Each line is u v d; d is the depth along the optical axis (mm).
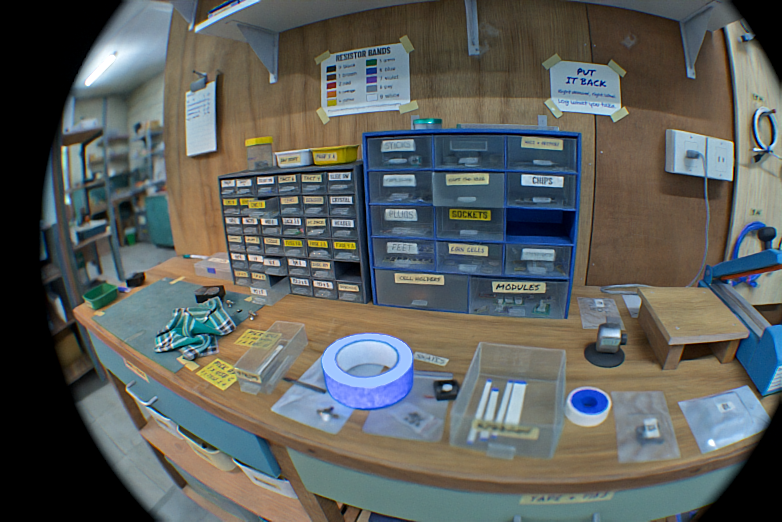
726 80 486
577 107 613
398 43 659
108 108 3753
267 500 570
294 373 451
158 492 729
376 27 659
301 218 738
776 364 247
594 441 306
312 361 482
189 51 784
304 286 742
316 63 711
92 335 527
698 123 543
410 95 689
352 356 462
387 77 687
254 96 773
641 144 598
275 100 762
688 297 473
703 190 580
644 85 560
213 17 518
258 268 732
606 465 268
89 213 1539
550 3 559
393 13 641
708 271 517
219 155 848
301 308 647
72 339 1144
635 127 592
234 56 754
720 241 593
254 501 557
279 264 680
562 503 285
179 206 947
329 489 369
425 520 344
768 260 321
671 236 629
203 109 804
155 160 4249
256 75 755
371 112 718
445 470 296
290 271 705
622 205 644
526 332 548
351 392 378
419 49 655
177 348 468
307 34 696
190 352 449
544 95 625
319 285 683
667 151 576
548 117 636
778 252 298
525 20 585
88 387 1125
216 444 428
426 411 385
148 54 2866
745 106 466
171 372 408
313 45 701
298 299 686
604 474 258
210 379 411
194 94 799
